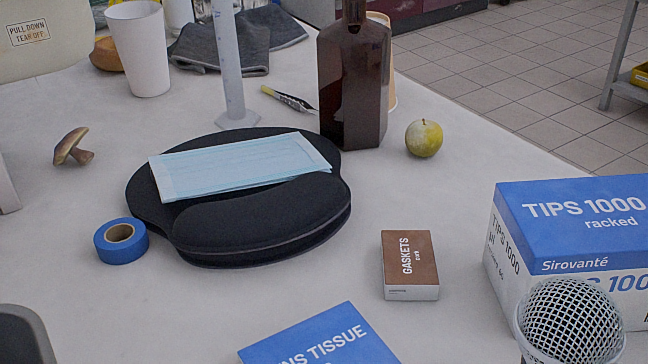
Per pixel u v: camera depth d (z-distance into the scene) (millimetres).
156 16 754
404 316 470
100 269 528
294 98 772
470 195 600
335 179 564
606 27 3357
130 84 807
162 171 586
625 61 2969
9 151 704
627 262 404
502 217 457
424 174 634
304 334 443
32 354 507
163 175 580
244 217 515
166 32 1017
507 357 435
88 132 736
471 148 674
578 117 2516
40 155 694
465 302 481
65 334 467
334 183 558
